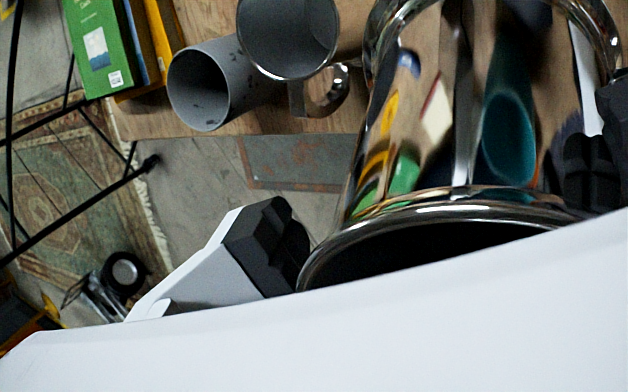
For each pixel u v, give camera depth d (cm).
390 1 15.3
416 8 13.6
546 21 10.5
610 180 7.1
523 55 9.2
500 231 16.1
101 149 206.6
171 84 39.8
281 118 47.2
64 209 259.9
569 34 10.5
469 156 7.4
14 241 120.6
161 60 47.5
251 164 163.8
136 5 43.9
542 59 9.1
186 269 9.2
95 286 220.1
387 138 9.2
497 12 10.7
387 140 9.1
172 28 46.9
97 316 318.0
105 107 190.3
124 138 61.4
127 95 52.9
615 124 6.4
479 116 8.0
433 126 8.4
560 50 9.6
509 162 7.0
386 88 11.2
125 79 45.7
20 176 280.6
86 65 48.1
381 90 11.5
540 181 6.7
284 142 152.4
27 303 444.1
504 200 6.3
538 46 9.5
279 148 154.5
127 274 226.5
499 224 16.4
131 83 45.6
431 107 8.8
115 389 5.1
